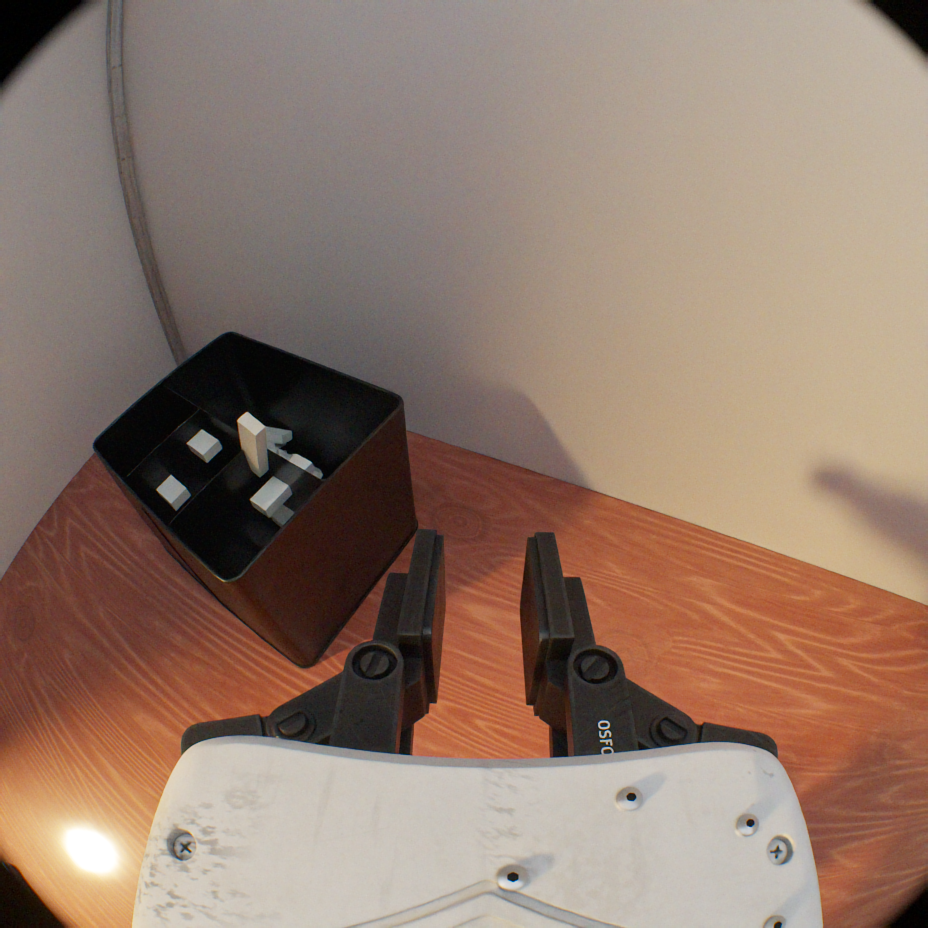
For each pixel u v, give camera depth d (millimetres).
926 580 404
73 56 185
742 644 428
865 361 297
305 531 319
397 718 74
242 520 374
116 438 372
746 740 72
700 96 217
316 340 562
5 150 190
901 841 200
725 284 323
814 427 370
